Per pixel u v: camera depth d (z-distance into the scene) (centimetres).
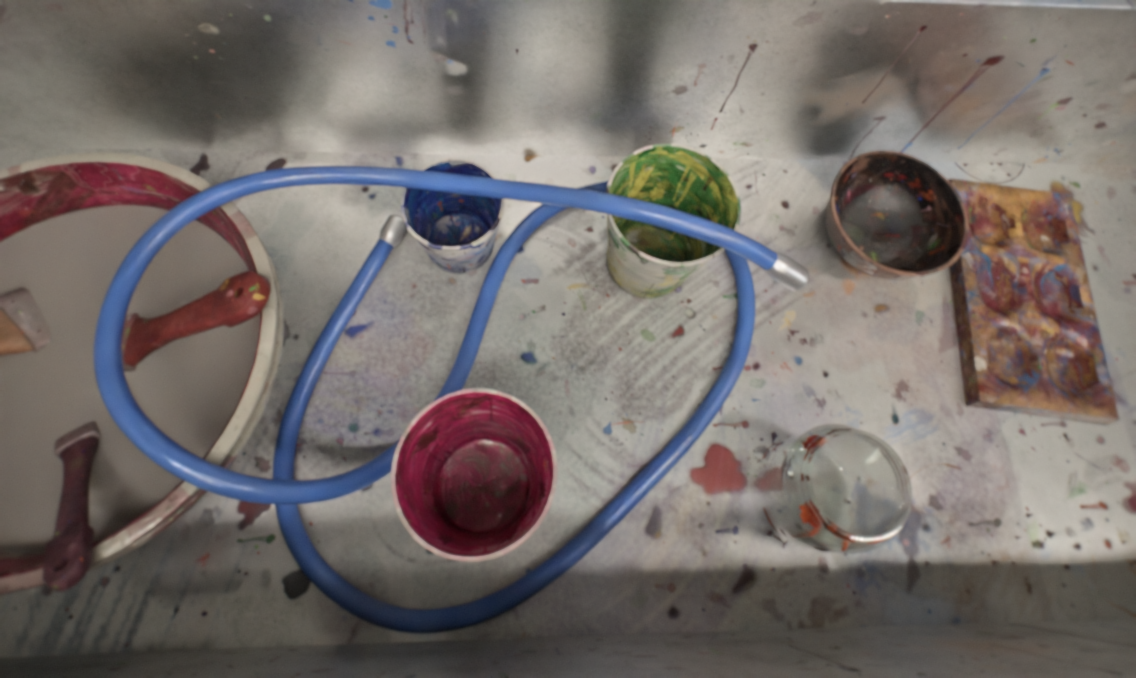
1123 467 55.1
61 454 45.0
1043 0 46.8
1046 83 54.9
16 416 46.5
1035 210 63.5
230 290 45.7
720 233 46.7
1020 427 55.9
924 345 58.4
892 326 58.9
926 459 54.4
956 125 60.3
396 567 48.8
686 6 46.2
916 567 51.0
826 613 49.3
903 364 57.5
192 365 48.7
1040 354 56.8
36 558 41.9
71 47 48.7
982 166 66.4
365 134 59.9
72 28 46.9
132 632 46.2
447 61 51.0
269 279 46.9
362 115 57.2
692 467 53.0
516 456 52.2
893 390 56.5
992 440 55.3
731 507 51.9
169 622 46.6
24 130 58.2
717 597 49.3
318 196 60.5
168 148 61.3
